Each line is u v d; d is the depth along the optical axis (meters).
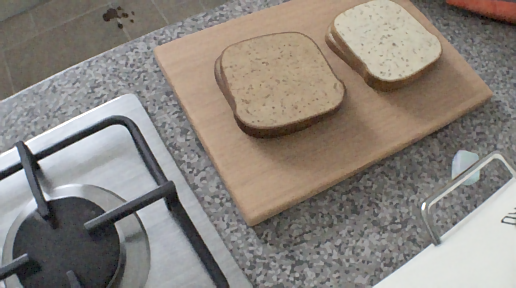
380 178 0.431
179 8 1.771
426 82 0.473
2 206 0.378
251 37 0.483
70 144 0.403
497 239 0.301
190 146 0.433
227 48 0.443
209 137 0.418
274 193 0.396
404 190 0.427
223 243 0.383
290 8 0.510
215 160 0.408
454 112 0.456
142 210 0.391
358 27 0.473
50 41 1.647
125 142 0.422
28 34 1.661
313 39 0.489
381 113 0.447
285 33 0.459
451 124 0.470
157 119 0.444
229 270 0.371
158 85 0.465
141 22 1.721
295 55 0.445
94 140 0.421
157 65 0.478
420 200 0.423
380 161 0.441
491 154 0.391
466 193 0.430
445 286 0.281
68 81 0.460
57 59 1.605
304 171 0.409
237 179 0.400
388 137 0.434
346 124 0.437
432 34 0.480
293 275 0.379
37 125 0.430
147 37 0.497
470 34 0.546
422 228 0.409
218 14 0.521
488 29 0.556
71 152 0.412
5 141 0.418
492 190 0.434
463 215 0.418
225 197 0.410
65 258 0.337
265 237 0.394
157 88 0.463
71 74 0.464
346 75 0.467
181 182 0.407
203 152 0.430
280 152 0.416
